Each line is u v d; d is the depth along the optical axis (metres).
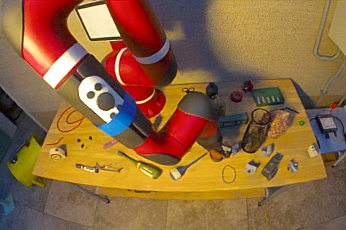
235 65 0.916
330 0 0.526
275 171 0.593
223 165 0.684
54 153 0.765
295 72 0.905
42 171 0.782
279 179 0.602
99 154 0.803
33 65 0.241
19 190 1.497
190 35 0.801
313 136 0.673
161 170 0.714
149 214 1.265
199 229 1.143
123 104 0.312
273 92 0.858
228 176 0.653
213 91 0.861
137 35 0.385
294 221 1.021
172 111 0.892
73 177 0.743
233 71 0.949
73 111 1.005
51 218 1.295
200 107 0.413
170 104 0.921
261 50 0.825
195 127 0.412
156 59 0.473
